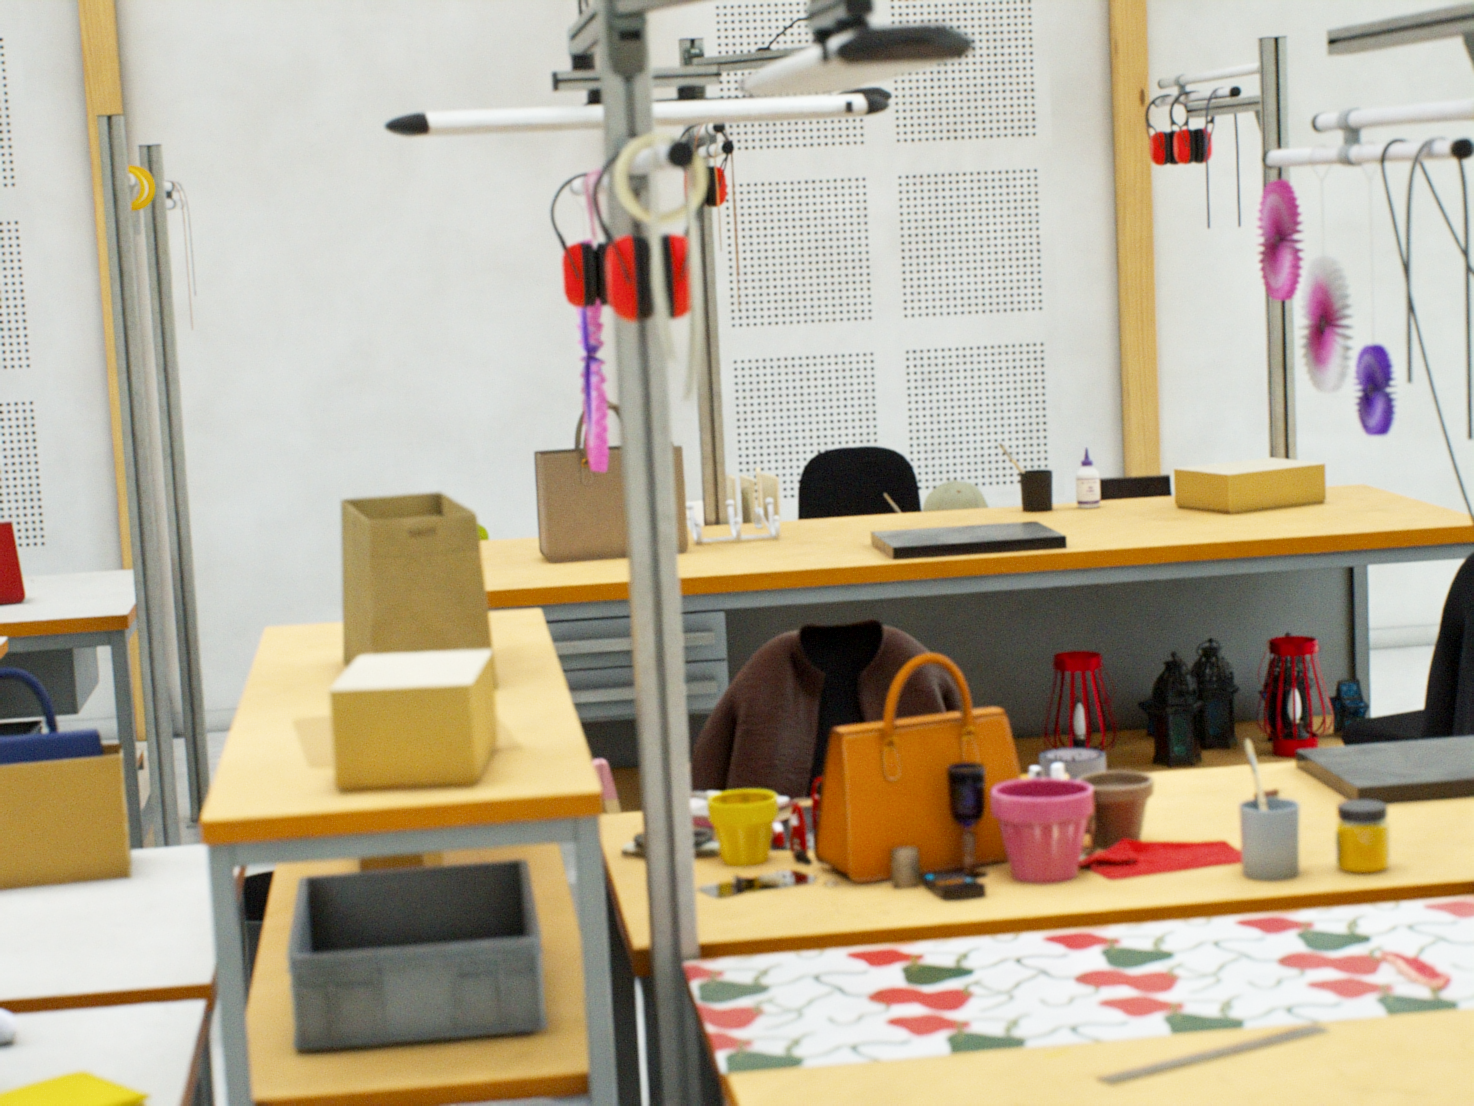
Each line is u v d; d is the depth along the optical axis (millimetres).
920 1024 3210
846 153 9363
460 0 9146
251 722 3545
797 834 4032
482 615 3681
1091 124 9450
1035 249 9482
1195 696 6669
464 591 3672
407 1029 3229
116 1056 3245
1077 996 3288
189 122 9091
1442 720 5772
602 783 4608
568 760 3204
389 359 9266
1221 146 9514
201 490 9247
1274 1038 3087
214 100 9092
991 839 3933
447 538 3662
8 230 9077
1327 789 4308
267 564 9304
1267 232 4587
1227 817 4157
